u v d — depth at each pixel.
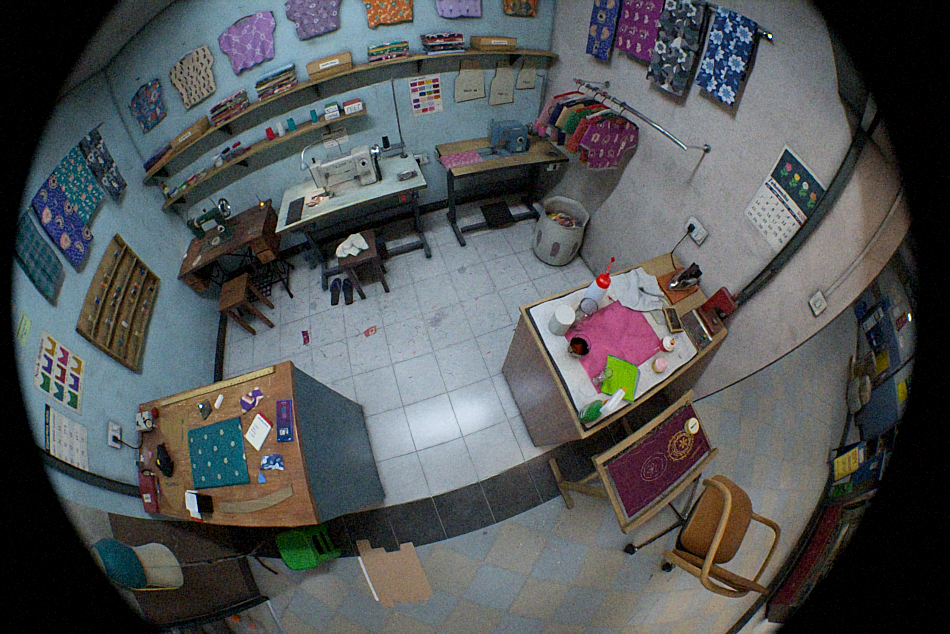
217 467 0.653
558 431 1.061
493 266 2.260
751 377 1.576
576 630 0.742
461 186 2.514
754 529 0.788
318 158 1.763
